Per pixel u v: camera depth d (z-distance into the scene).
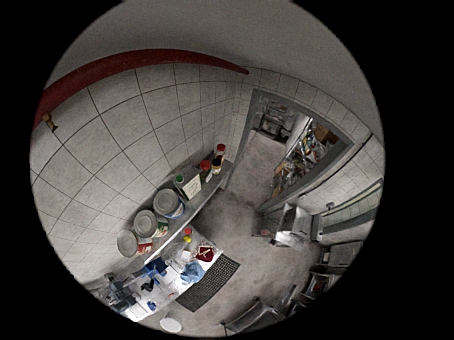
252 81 0.546
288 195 0.943
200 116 0.517
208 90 0.447
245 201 1.917
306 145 1.080
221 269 0.966
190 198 0.604
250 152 2.999
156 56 0.107
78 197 0.120
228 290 0.629
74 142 0.094
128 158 0.283
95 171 0.177
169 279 0.438
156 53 0.102
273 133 3.546
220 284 0.737
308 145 1.011
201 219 1.687
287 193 0.994
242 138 0.978
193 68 0.296
